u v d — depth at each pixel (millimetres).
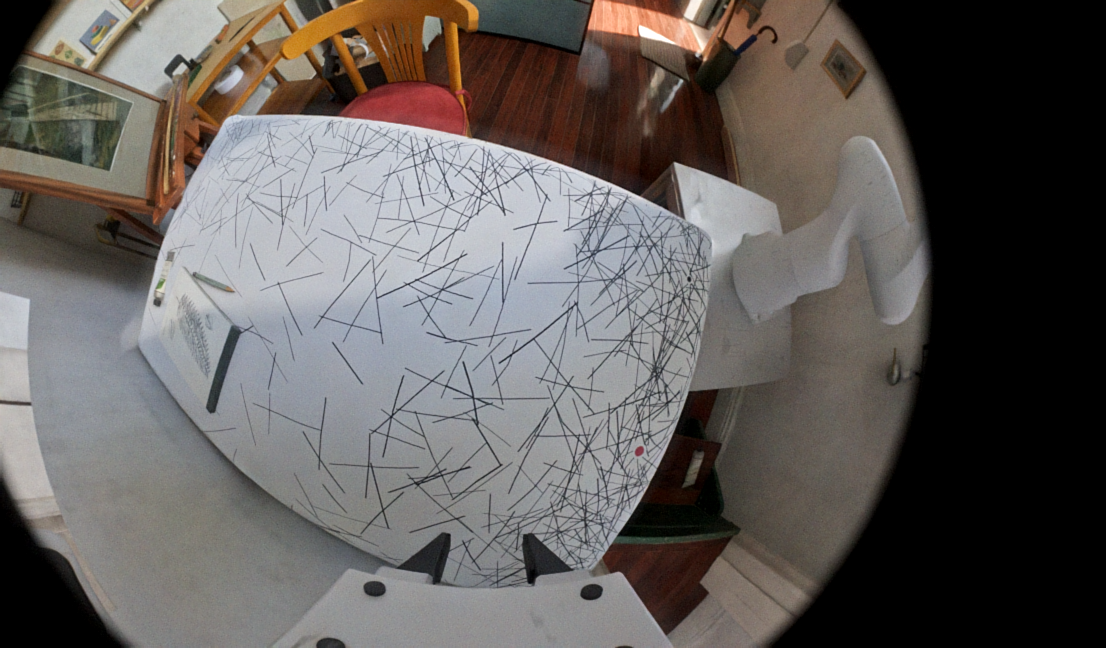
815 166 356
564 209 289
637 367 249
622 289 266
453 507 245
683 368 237
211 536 172
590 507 225
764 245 276
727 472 566
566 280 276
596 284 271
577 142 1128
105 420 181
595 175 1089
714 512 422
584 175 295
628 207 278
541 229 289
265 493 319
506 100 1214
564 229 285
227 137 397
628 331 258
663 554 337
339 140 345
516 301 279
